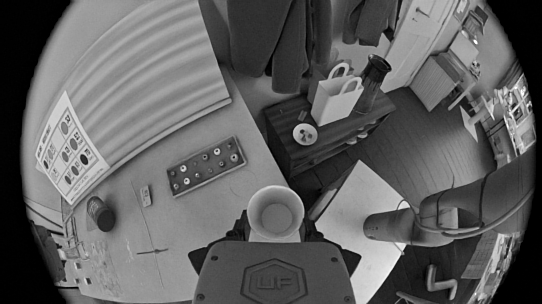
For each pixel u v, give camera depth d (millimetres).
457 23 534
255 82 657
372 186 517
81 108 190
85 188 284
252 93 708
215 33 381
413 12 478
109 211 265
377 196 504
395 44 719
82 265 177
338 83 663
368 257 427
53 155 146
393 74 1169
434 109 1429
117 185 326
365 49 722
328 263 94
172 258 272
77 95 164
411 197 1051
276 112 812
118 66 214
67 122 166
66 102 141
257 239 300
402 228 278
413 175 1120
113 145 302
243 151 367
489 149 1255
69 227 219
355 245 446
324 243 114
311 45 381
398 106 1390
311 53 415
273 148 1056
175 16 221
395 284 787
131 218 296
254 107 802
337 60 671
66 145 186
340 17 483
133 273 236
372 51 756
